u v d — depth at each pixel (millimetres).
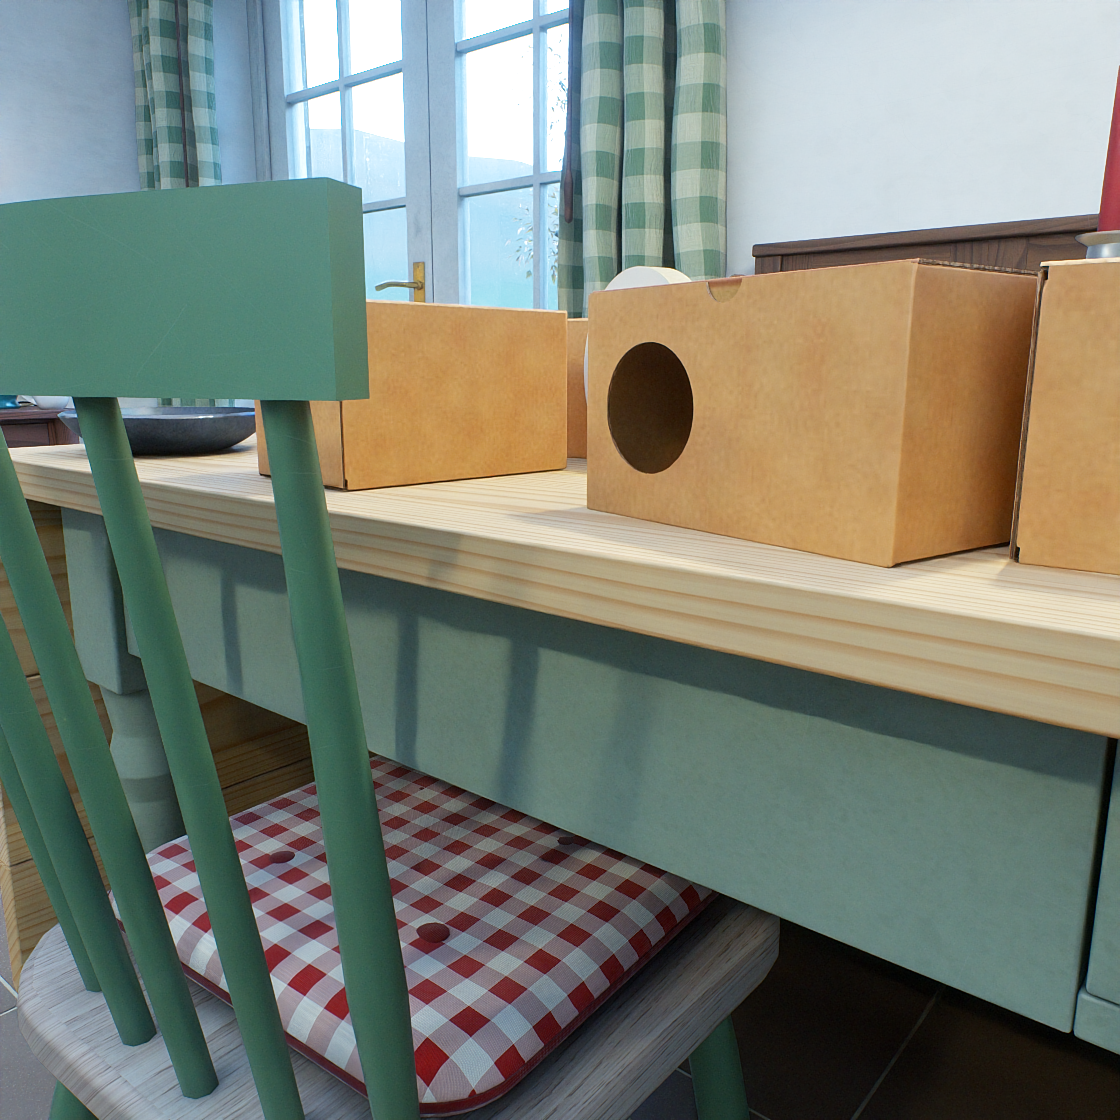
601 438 389
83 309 292
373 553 384
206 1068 471
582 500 429
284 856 626
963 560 297
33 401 2413
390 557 378
